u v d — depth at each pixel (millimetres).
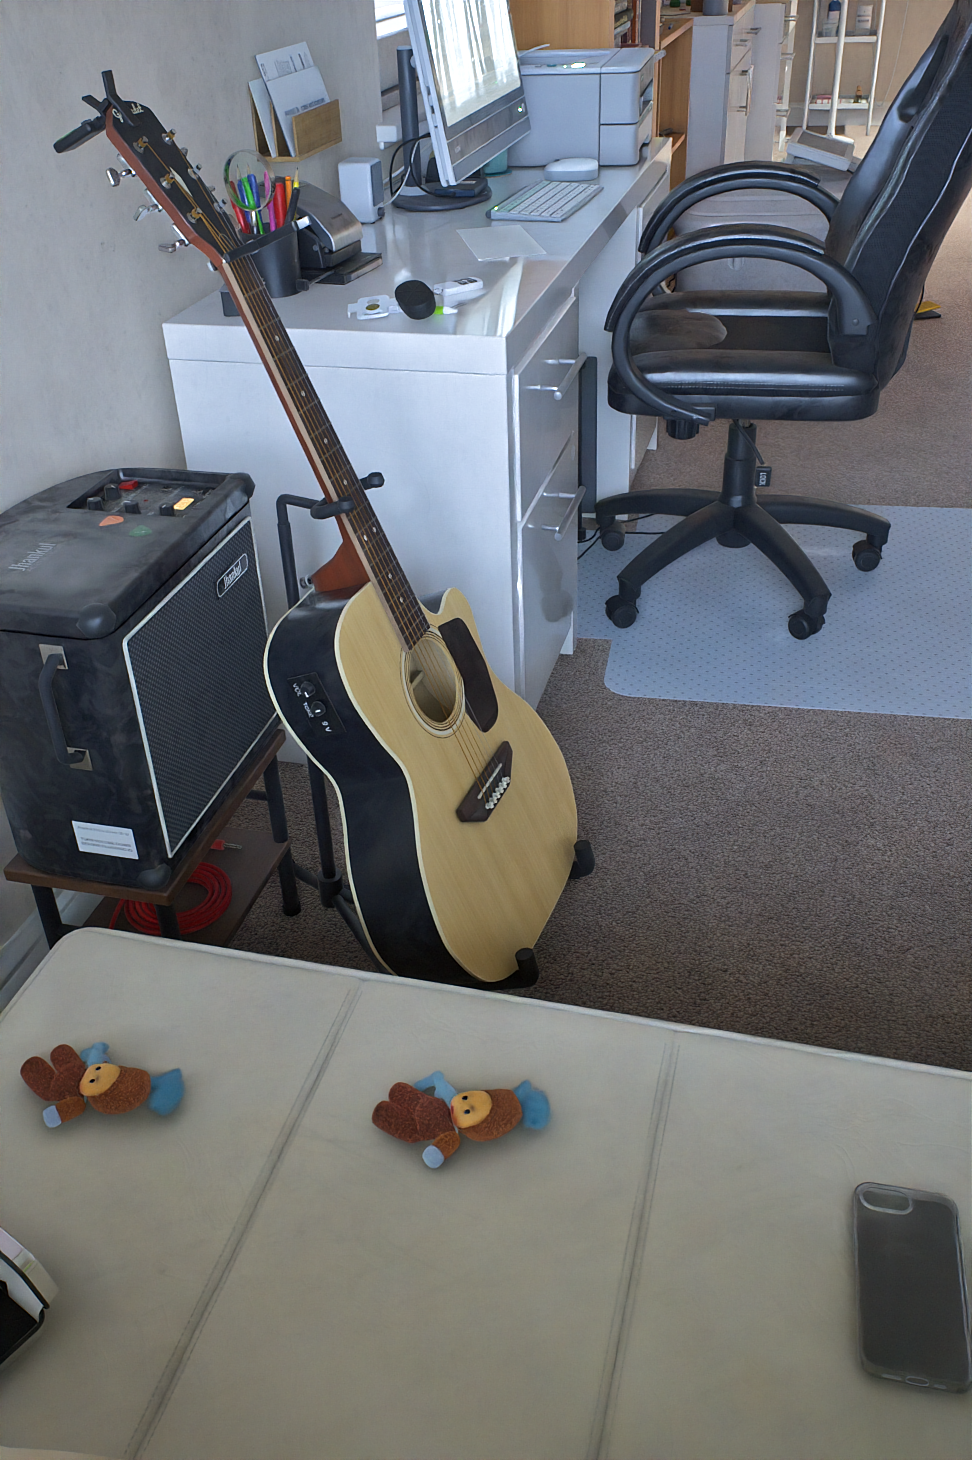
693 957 1710
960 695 2227
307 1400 846
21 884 1628
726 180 2475
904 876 1833
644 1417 832
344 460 1403
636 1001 1647
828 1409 831
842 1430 820
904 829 1923
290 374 1346
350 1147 1017
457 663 1542
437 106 2071
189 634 1372
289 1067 1090
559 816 1696
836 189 3600
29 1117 1053
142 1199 982
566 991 1667
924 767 2055
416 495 1808
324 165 2306
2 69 1422
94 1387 860
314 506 1399
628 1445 818
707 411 2194
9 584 1263
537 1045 1097
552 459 2002
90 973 1194
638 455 2929
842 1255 920
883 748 2105
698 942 1734
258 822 2001
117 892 1417
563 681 2324
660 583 2632
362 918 1467
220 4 1878
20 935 1625
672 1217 953
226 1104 1058
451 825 1472
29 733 1307
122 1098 1028
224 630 1454
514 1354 869
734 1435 820
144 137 1248
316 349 1729
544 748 1693
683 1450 813
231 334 1750
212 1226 962
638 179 2524
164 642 1321
